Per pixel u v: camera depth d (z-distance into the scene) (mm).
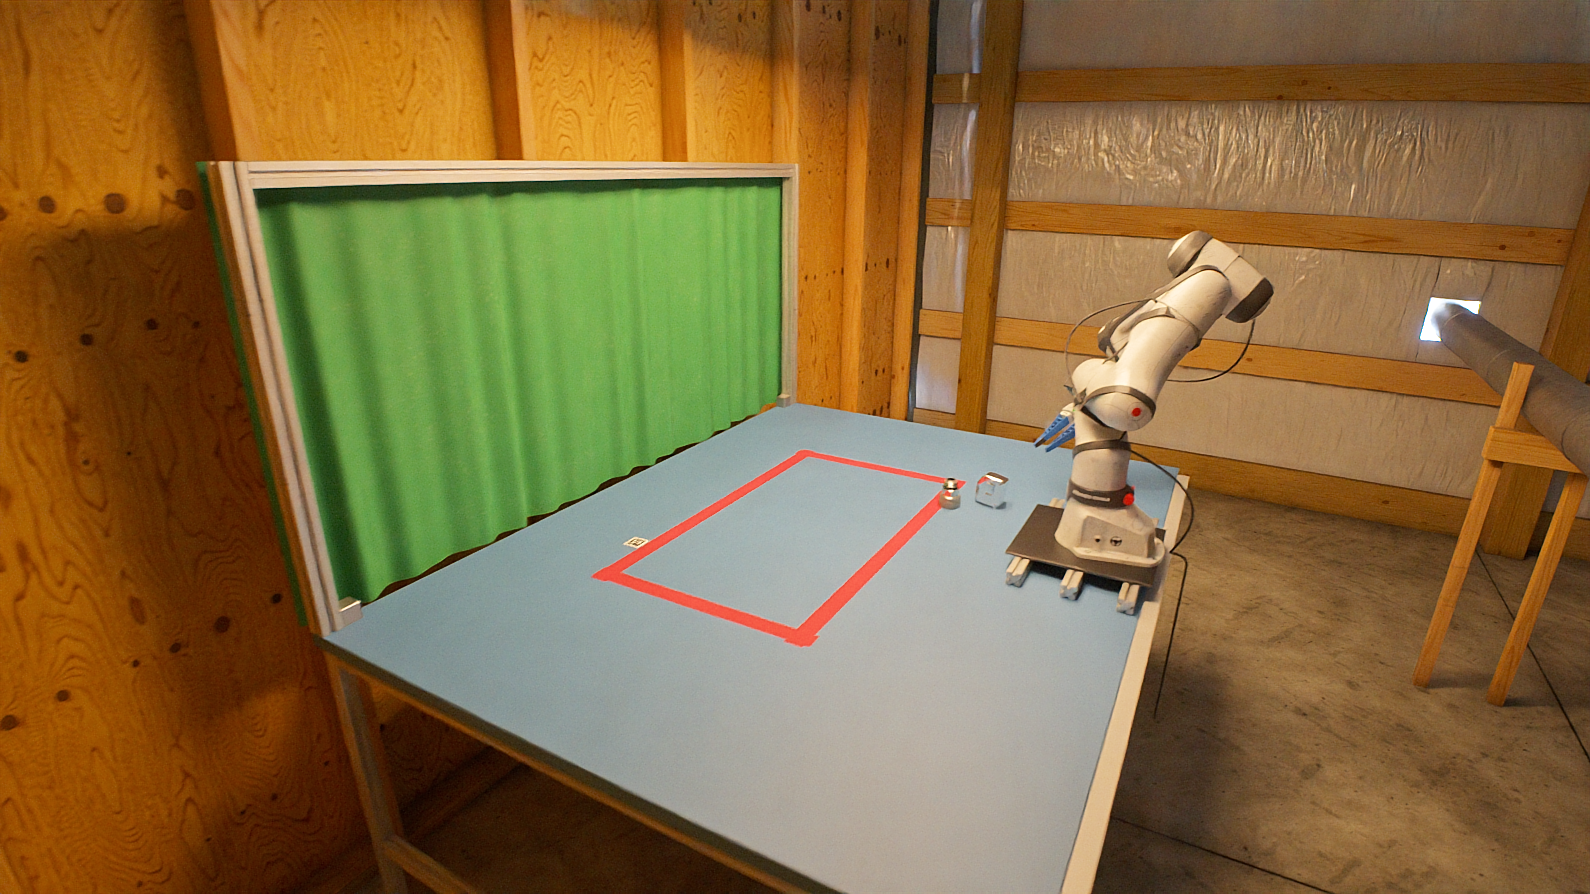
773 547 1740
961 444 2401
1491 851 1800
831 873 933
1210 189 3554
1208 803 1963
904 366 4100
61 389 1161
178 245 1267
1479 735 2191
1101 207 3774
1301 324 3528
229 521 1416
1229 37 3338
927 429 2534
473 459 1666
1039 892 908
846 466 2214
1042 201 3936
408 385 1514
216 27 1181
